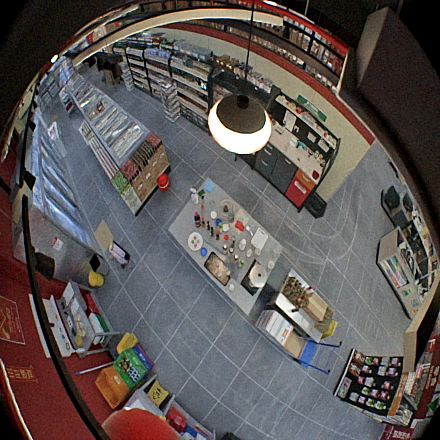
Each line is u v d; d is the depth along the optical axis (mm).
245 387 2322
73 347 1526
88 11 419
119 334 2495
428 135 142
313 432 1861
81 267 2343
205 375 2386
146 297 2766
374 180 3926
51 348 254
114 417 298
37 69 322
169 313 2705
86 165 3710
